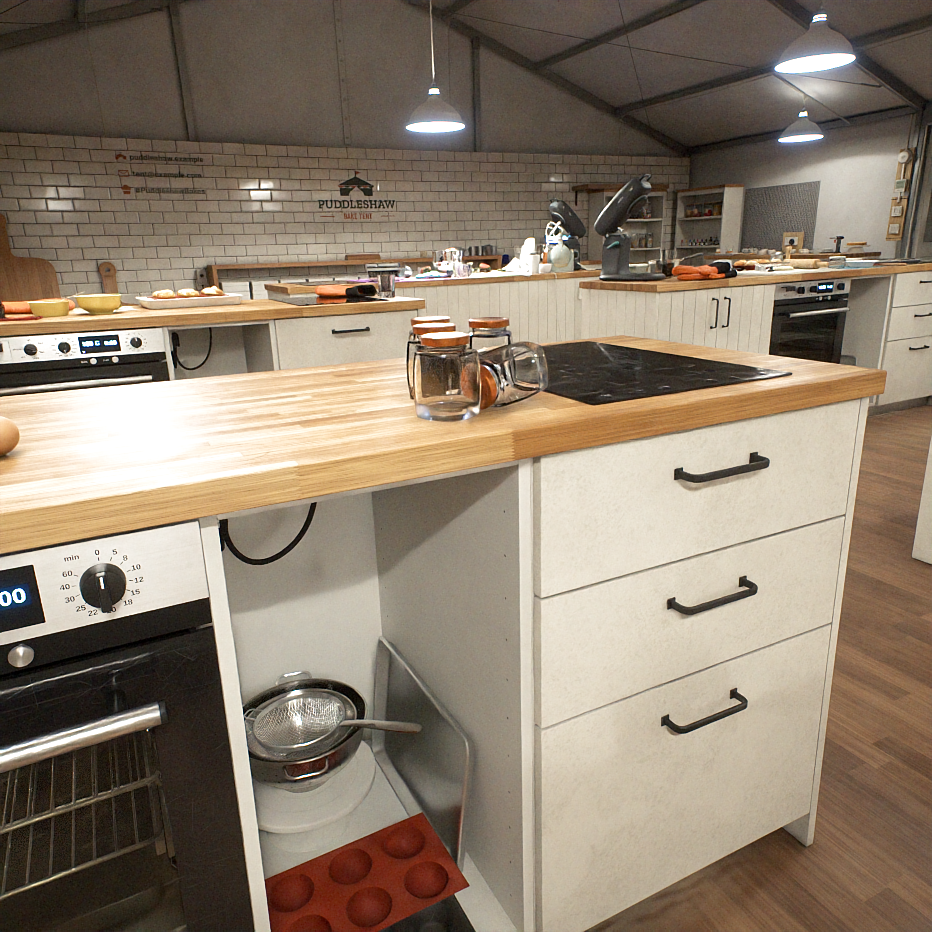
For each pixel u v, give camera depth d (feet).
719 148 29.203
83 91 20.825
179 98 21.916
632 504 3.238
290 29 22.827
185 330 10.527
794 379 3.593
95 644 2.319
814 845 4.651
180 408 3.373
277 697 4.597
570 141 28.217
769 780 4.266
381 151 24.438
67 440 2.844
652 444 3.204
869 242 24.522
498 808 3.741
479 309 16.439
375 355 9.905
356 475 2.533
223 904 2.773
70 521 2.151
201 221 22.459
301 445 2.669
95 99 20.994
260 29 22.459
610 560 3.261
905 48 19.921
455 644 3.905
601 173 28.570
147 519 2.249
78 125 20.954
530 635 3.243
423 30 24.667
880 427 14.408
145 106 21.578
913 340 15.016
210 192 22.380
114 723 2.218
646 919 4.177
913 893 4.319
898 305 14.520
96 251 21.398
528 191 27.309
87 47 20.635
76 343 8.246
